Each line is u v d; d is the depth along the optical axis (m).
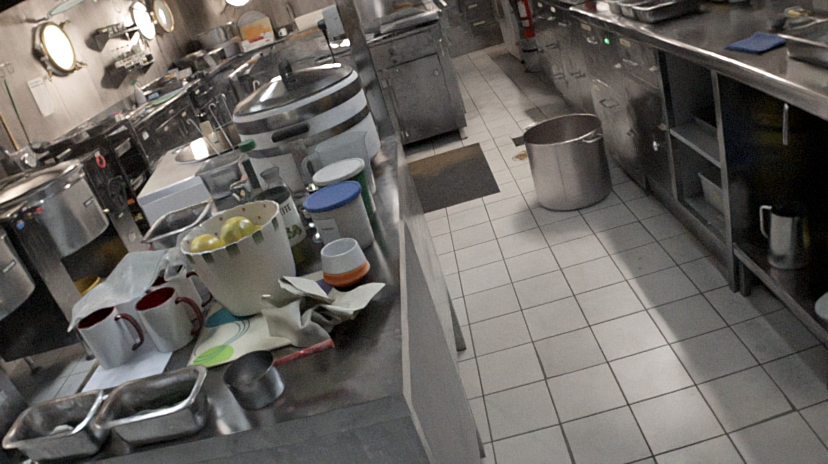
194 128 5.550
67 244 3.121
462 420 1.436
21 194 2.941
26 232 2.840
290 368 0.924
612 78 2.861
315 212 1.174
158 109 4.848
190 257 1.039
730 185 1.910
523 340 2.248
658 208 2.795
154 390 0.892
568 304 2.359
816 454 1.411
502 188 3.548
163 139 4.854
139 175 4.197
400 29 4.279
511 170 3.751
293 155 1.546
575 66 3.729
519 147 4.067
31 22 4.409
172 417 0.814
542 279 2.574
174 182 2.326
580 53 3.509
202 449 0.835
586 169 2.923
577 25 3.378
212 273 1.042
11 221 2.748
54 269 2.985
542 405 1.920
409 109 4.427
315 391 0.854
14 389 2.463
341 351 0.926
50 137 4.361
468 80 6.268
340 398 0.823
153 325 1.054
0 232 2.538
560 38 3.895
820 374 1.633
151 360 1.073
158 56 6.689
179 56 7.301
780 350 1.776
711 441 1.577
